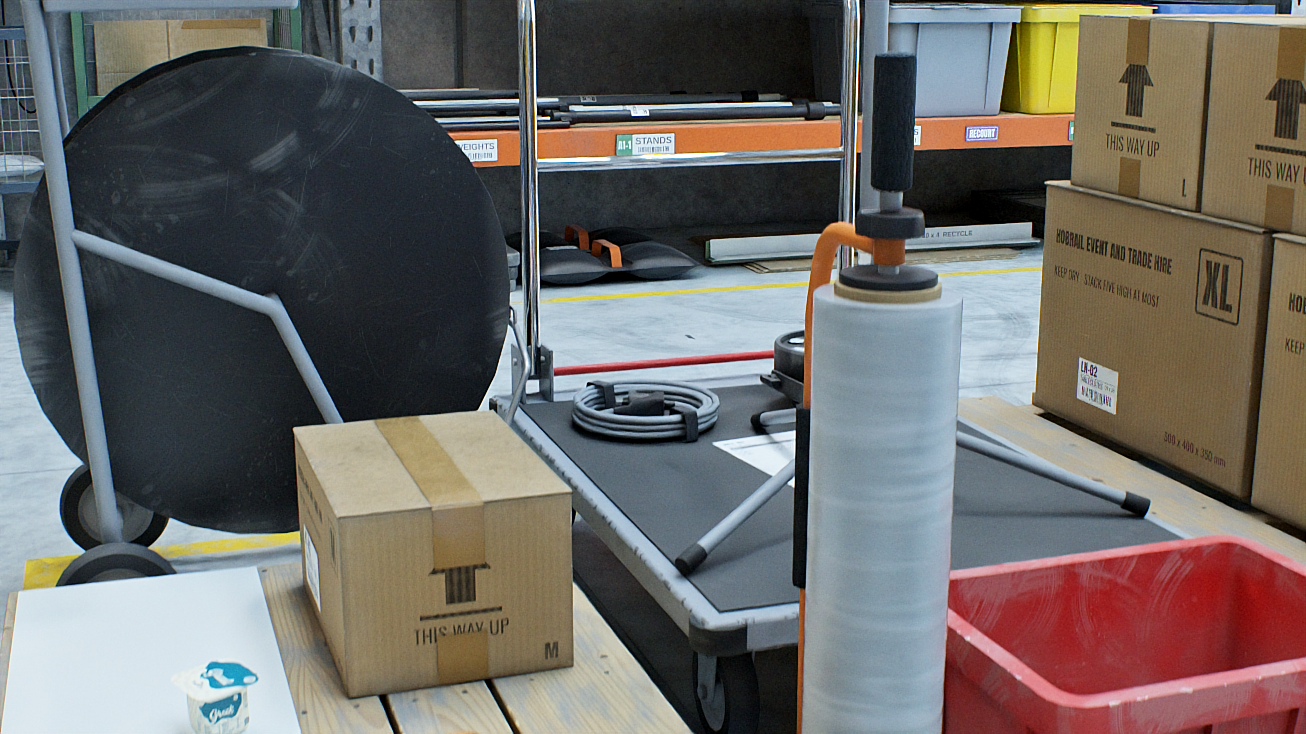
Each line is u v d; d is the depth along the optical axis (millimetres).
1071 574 1558
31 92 4347
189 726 1421
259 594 1727
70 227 1744
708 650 1490
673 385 2209
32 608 1684
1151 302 2195
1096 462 2206
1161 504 2030
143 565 1808
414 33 4649
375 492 1507
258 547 2225
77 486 2127
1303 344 1906
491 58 4738
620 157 2230
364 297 1924
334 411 1887
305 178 1870
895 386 1164
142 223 1821
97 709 1452
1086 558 1565
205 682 1391
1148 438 2224
